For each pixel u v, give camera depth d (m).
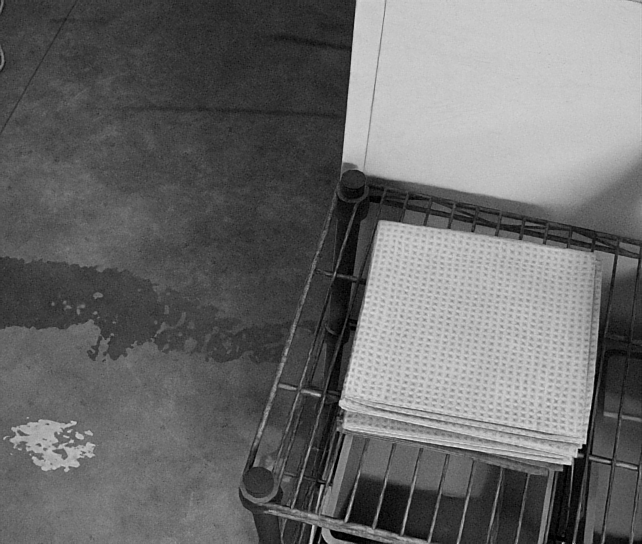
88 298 2.495
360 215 0.931
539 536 0.954
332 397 0.812
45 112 2.804
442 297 0.753
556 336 0.736
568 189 0.870
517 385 0.716
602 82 0.721
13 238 2.584
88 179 2.685
